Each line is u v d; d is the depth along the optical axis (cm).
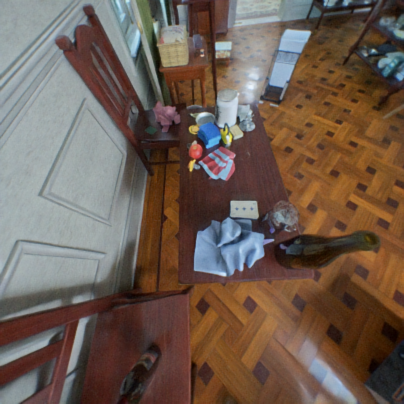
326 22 281.7
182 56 111.8
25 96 54.2
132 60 143.0
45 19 65.3
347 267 110.0
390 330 93.8
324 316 99.0
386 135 158.8
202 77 124.6
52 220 62.1
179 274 50.2
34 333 44.5
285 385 87.0
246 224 53.6
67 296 66.1
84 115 83.3
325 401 83.3
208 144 71.3
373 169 142.7
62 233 65.9
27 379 50.3
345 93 192.1
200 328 101.1
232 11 284.3
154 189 151.1
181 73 122.5
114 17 117.3
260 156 68.7
